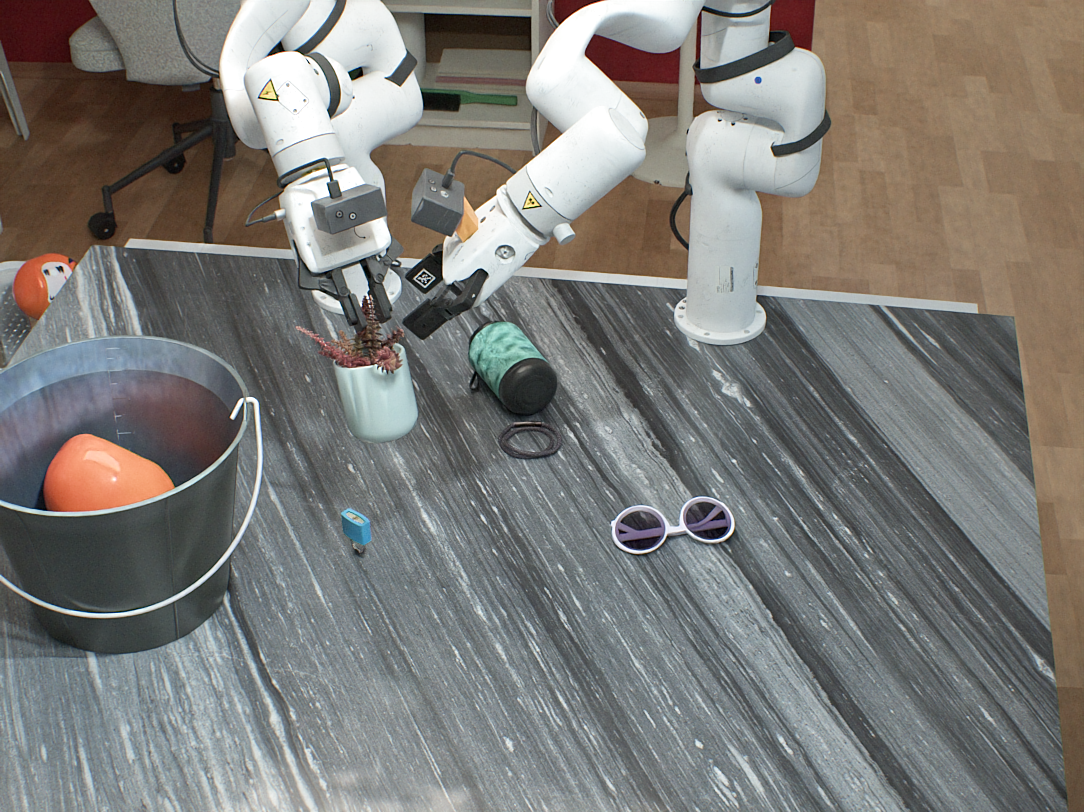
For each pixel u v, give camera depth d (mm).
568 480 2111
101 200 4235
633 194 4245
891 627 1893
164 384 1951
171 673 1833
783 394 2258
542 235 1795
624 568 1978
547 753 1743
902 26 5119
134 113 4636
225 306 2434
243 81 1886
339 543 2013
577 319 2405
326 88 1912
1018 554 1992
